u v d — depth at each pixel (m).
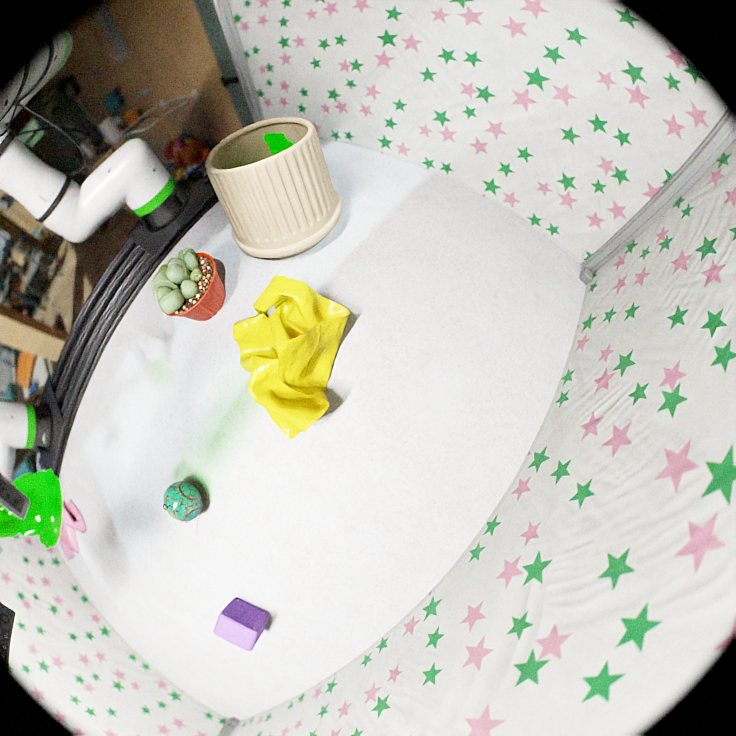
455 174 0.497
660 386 0.160
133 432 0.426
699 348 0.107
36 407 0.352
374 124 0.465
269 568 0.367
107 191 0.287
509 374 0.419
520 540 0.263
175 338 0.463
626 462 0.172
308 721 0.175
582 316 0.422
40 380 0.996
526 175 0.377
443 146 0.437
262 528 0.384
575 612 0.111
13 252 1.769
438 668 0.176
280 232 0.388
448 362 0.428
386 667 0.239
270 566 0.368
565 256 0.468
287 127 0.311
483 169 0.435
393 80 0.315
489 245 0.475
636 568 0.087
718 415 0.067
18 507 0.055
